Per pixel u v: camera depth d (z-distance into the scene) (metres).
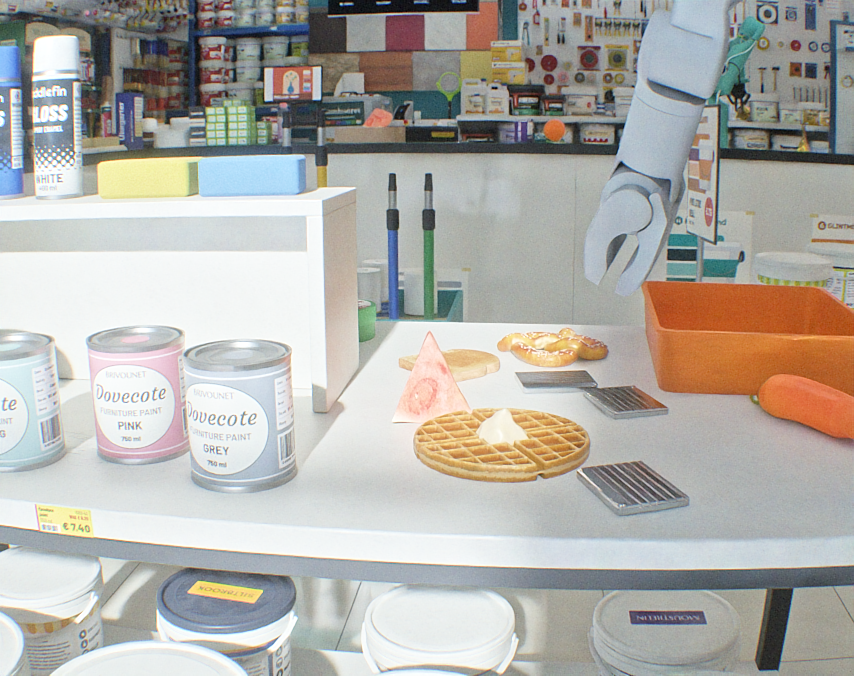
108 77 7.163
